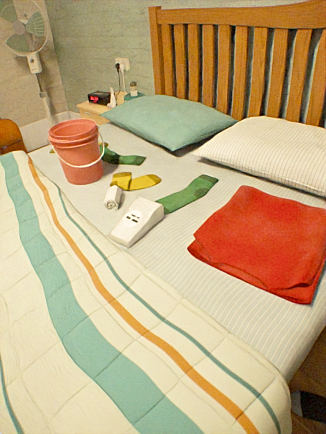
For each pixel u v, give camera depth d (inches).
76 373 20.04
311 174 34.27
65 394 18.83
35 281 27.10
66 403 18.33
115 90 85.82
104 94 72.90
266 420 16.89
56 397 18.66
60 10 84.72
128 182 40.31
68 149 38.68
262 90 51.60
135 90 71.61
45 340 22.22
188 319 22.43
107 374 19.88
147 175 43.03
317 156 34.99
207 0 51.24
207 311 24.57
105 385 19.25
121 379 19.55
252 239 30.06
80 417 17.56
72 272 27.65
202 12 50.75
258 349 21.52
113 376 19.75
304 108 49.58
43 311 24.35
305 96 48.30
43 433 16.86
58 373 20.07
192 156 47.51
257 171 38.85
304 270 25.14
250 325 23.25
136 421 17.27
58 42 94.57
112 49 77.63
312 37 42.32
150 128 49.92
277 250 28.52
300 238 29.37
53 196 37.35
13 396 18.71
